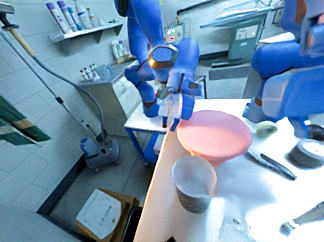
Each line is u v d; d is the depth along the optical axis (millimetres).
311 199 275
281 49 451
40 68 1138
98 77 1390
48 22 1180
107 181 1377
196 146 316
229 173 357
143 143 1676
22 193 1060
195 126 369
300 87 188
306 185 295
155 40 521
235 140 301
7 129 383
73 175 1486
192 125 375
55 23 1235
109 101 1434
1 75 919
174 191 357
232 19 2274
